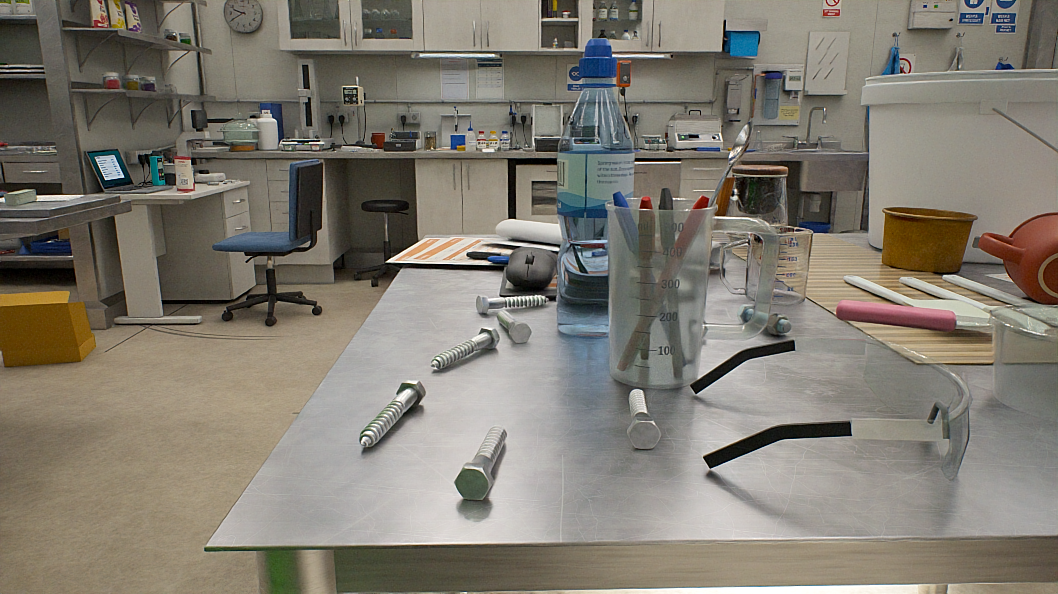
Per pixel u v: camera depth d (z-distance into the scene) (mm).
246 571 1874
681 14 5045
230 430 2720
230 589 1803
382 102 5422
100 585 1818
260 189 4901
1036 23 5375
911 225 957
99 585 1818
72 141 3810
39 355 3433
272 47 5329
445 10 4998
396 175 5573
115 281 4193
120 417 2838
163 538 2021
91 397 3040
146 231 3981
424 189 4929
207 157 4576
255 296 4403
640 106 5499
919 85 1004
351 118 5464
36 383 3200
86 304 4025
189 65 5183
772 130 5567
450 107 5464
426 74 5403
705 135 5161
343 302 4611
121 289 4258
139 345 3736
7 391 3106
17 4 4990
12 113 5391
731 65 5445
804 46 5426
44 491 2275
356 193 5598
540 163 5138
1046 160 970
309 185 4101
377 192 5600
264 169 4870
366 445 446
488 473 390
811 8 5363
